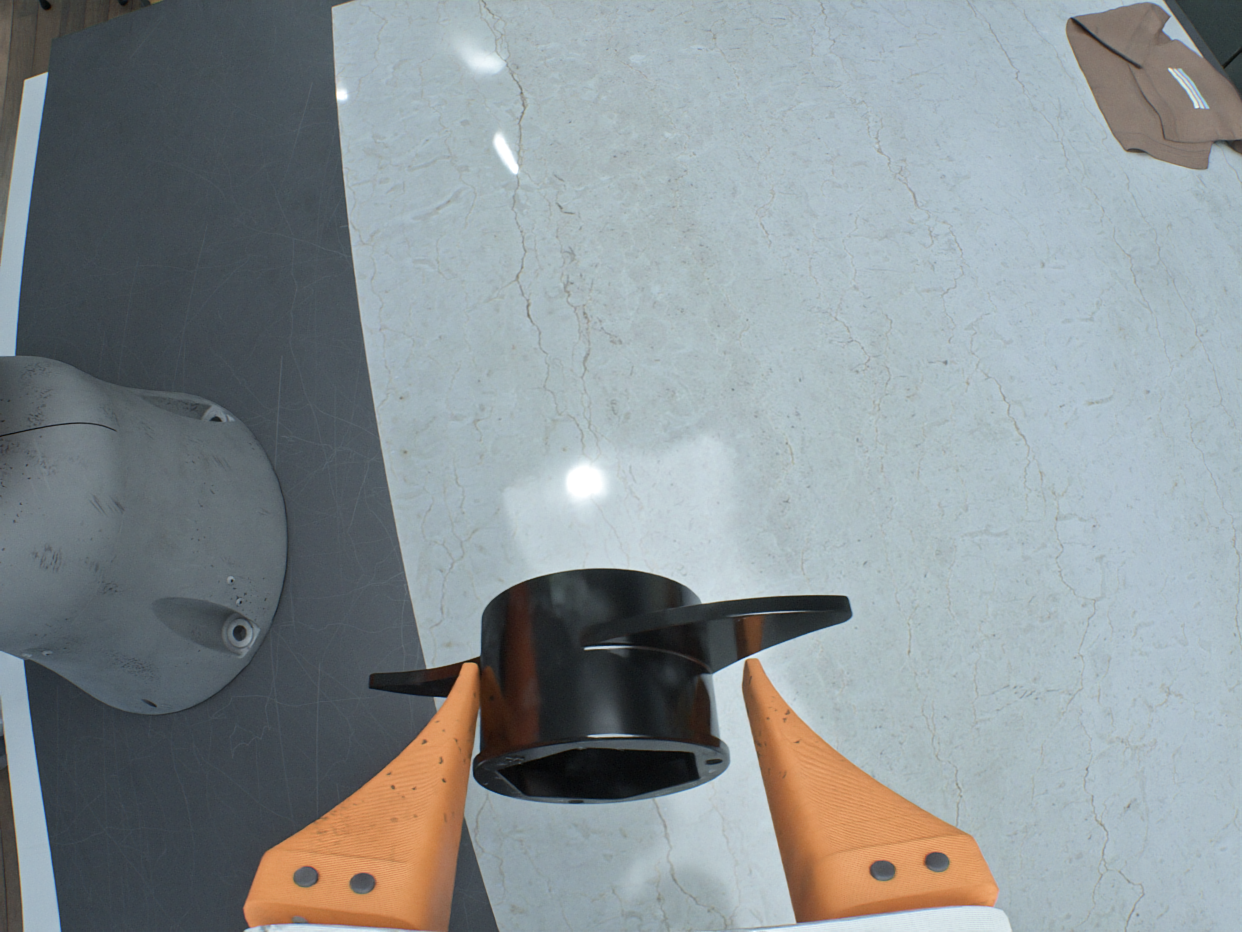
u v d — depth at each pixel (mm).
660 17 652
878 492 535
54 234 587
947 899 110
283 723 484
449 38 642
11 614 307
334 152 606
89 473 337
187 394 533
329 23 651
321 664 496
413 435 540
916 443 546
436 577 514
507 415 545
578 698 161
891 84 638
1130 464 546
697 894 461
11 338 561
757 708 169
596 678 163
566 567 517
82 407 346
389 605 508
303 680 492
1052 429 552
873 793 134
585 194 595
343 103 620
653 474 536
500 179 598
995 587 518
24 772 464
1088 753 485
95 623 361
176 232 585
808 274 580
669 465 538
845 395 554
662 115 618
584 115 617
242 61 639
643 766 202
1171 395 563
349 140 609
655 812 476
